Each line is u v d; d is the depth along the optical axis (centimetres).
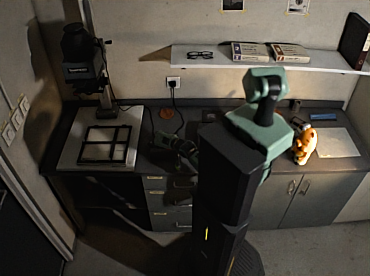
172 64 151.2
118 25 157.4
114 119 186.5
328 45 166.3
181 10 152.1
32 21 145.8
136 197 210.0
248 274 176.1
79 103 195.8
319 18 153.6
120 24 157.0
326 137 178.5
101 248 214.1
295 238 220.2
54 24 154.0
